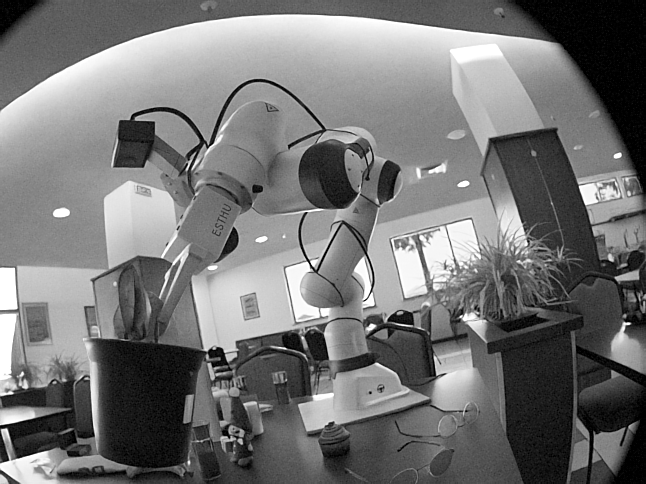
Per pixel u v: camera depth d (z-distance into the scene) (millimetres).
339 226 886
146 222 3440
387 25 1669
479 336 959
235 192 407
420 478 438
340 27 1701
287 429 888
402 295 7344
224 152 401
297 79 2272
